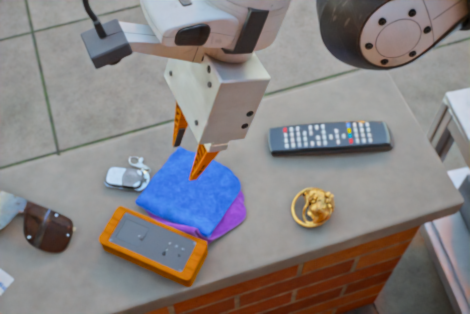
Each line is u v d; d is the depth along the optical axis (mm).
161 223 853
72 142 1640
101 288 840
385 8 429
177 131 713
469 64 1740
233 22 521
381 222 880
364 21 435
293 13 1859
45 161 948
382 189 907
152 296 833
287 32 1821
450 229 1320
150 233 847
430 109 1664
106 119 1676
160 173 910
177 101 646
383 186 910
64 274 852
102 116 1681
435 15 439
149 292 836
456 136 1108
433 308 1384
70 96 1719
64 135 1652
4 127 1671
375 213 888
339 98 995
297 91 1004
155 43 538
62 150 1628
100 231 884
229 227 876
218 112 585
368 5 430
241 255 860
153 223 854
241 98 582
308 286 1113
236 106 589
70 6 1899
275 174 925
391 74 1729
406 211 888
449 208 895
